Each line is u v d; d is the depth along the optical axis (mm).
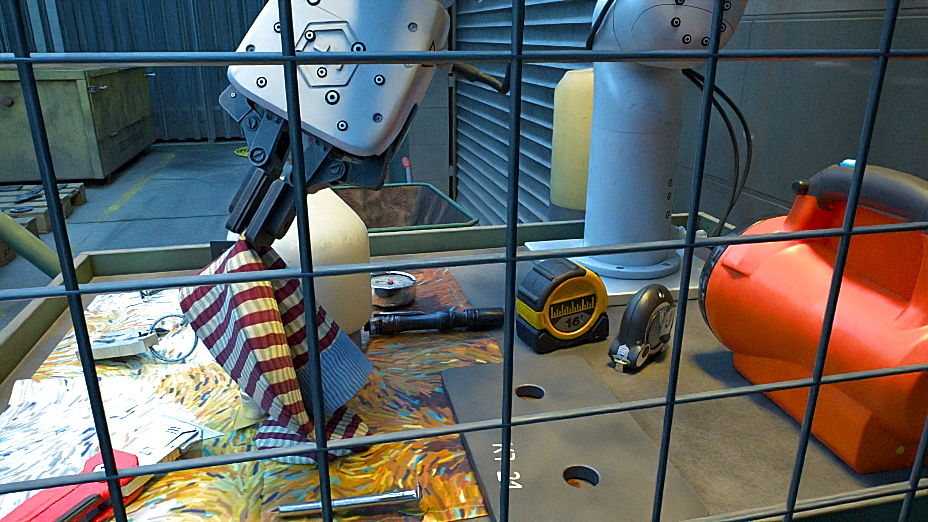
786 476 410
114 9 6223
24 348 562
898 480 407
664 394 504
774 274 472
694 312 652
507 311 172
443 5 403
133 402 490
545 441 426
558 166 969
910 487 233
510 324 173
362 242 527
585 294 567
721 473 413
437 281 730
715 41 161
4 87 4486
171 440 419
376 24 357
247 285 368
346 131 355
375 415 474
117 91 5249
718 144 949
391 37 357
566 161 953
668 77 671
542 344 562
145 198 4586
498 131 3193
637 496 376
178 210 4276
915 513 357
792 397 462
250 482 403
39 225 3751
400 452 432
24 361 553
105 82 4956
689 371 538
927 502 356
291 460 419
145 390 506
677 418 472
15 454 430
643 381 522
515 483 386
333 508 372
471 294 696
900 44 647
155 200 4531
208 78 6595
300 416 376
